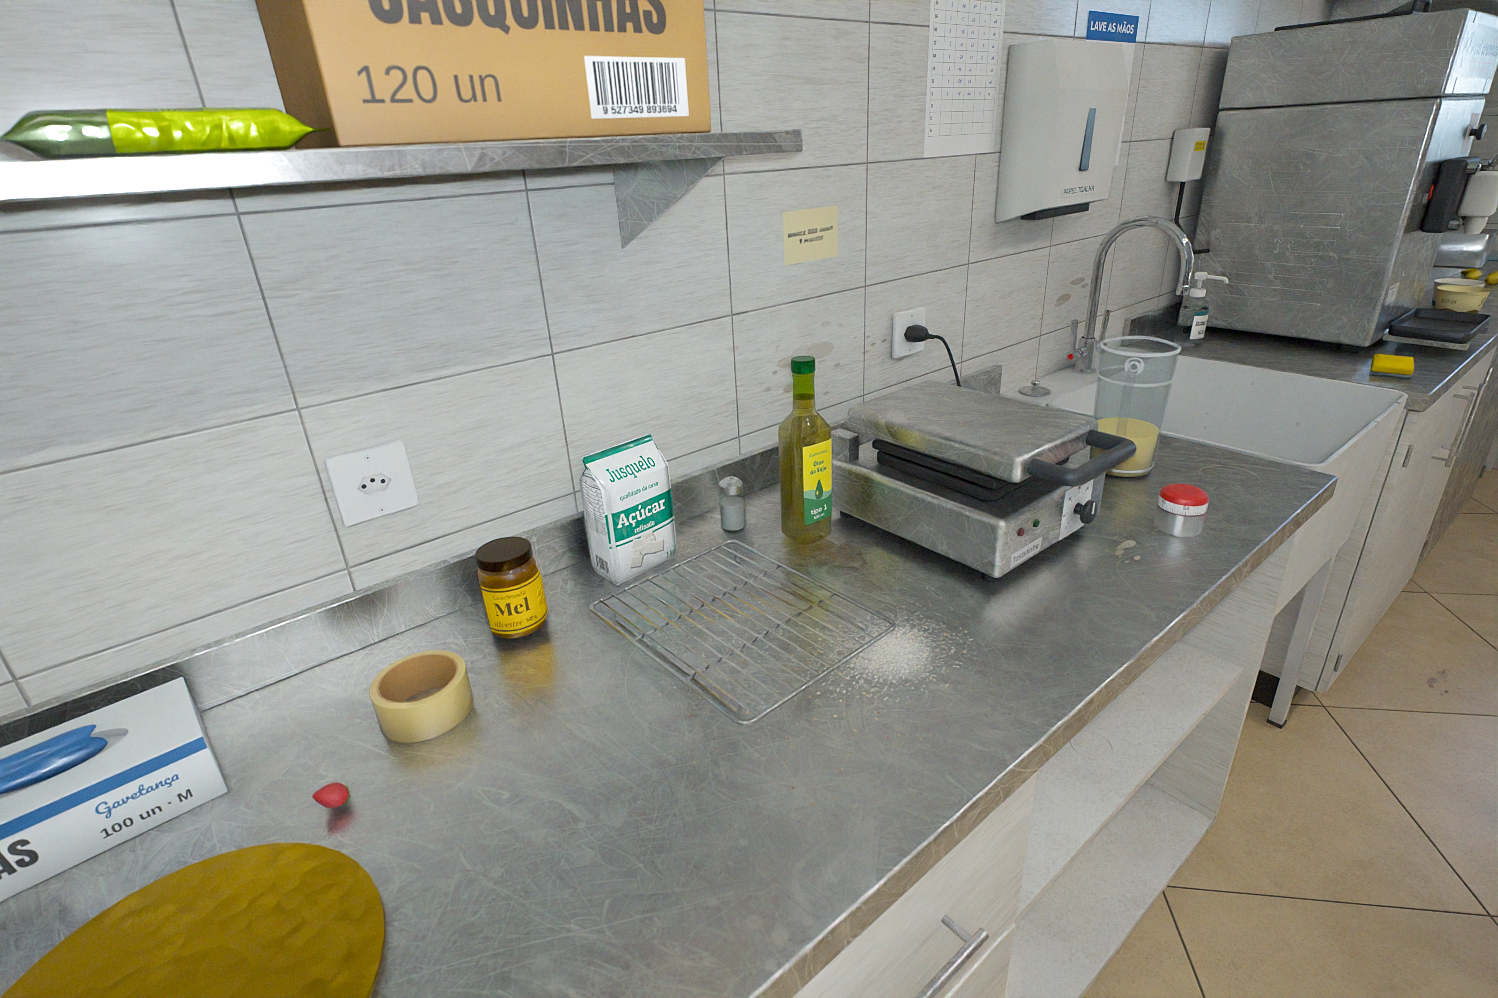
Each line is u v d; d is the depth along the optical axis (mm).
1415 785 1755
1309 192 1800
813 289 1246
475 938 569
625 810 673
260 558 833
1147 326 2051
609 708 797
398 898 604
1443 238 2763
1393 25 1605
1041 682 802
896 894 617
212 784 704
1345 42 1672
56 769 658
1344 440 1671
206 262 727
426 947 565
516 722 784
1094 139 1454
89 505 724
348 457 844
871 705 781
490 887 609
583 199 949
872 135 1230
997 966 865
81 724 708
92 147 491
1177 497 1053
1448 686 2049
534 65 630
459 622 959
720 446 1216
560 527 1047
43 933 590
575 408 1028
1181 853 1486
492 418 956
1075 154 1430
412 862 634
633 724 773
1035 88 1363
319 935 569
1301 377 1704
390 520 912
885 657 852
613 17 656
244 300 755
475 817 674
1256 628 1371
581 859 629
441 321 882
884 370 1423
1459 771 1786
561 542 1055
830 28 1114
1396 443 1631
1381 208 1708
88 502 723
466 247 876
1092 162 1477
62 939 585
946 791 675
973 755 713
